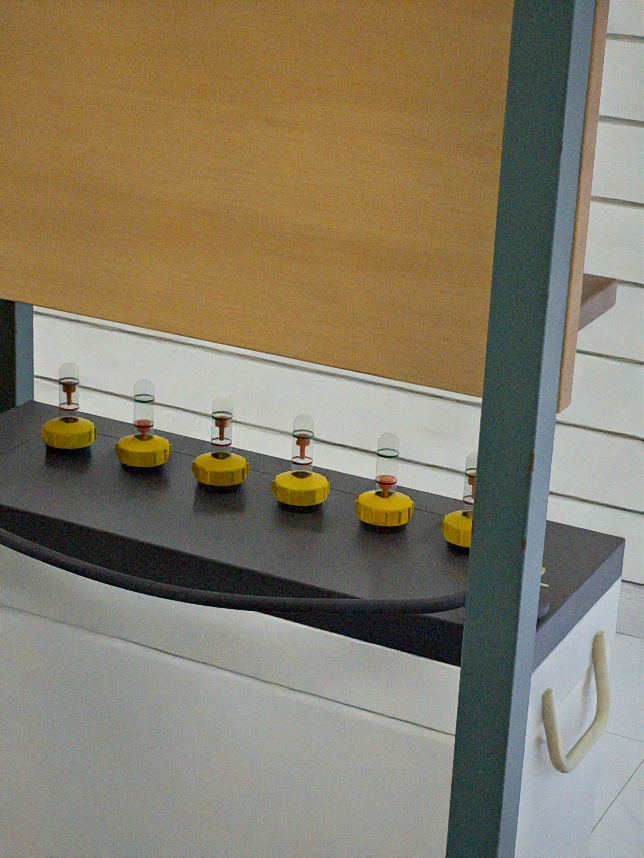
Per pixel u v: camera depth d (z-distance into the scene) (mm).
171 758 1331
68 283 1067
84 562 1214
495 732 987
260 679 1279
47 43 1026
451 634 1194
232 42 974
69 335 2964
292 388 2803
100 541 1303
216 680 1292
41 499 1346
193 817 1338
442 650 1201
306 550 1284
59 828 1401
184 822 1343
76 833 1394
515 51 873
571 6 855
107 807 1373
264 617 1258
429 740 1225
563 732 1285
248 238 1004
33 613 1351
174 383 2899
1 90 1049
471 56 916
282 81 967
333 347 999
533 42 868
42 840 1413
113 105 1018
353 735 1252
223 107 987
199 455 1439
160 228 1027
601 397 2579
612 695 2495
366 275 978
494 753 991
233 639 1275
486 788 1000
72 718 1363
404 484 2763
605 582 1305
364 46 940
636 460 2582
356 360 995
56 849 1409
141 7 992
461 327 961
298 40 956
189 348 2869
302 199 982
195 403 2892
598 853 2142
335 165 967
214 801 1324
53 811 1399
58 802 1394
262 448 2859
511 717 983
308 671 1254
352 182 966
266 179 988
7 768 1407
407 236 960
